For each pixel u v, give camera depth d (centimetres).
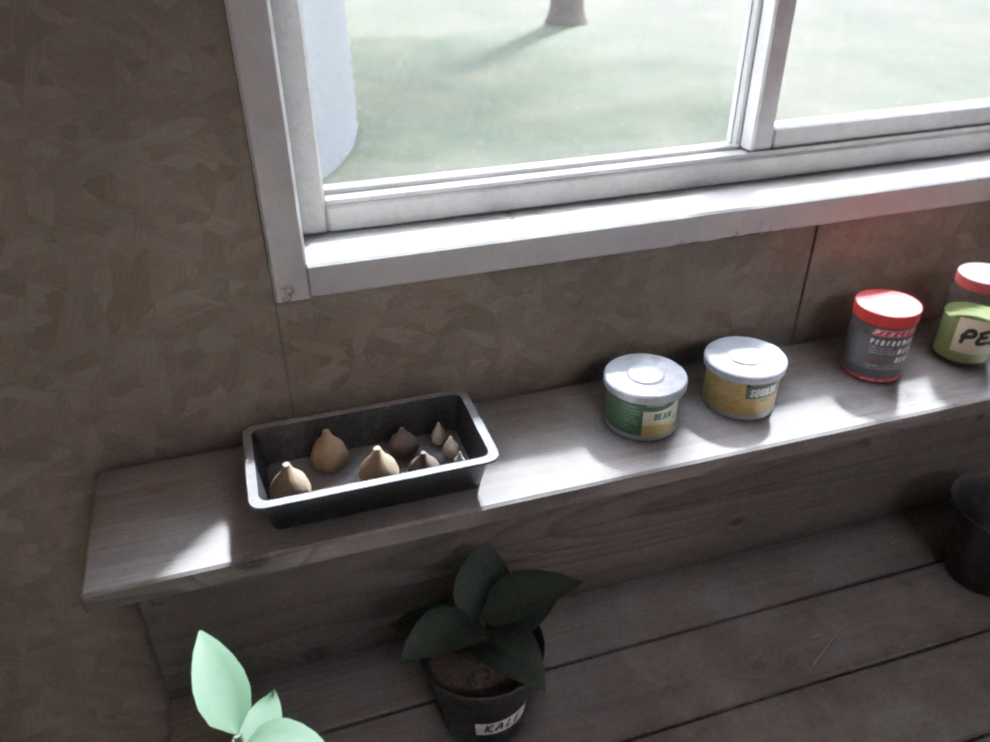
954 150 112.5
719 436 93.3
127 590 74.6
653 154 102.7
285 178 78.9
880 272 110.3
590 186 97.9
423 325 92.5
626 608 118.8
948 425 127.7
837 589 122.8
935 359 107.3
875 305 99.6
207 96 73.5
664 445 91.9
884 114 107.6
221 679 69.9
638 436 92.3
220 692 69.4
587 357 102.2
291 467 80.8
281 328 87.3
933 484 134.6
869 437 96.6
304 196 87.9
